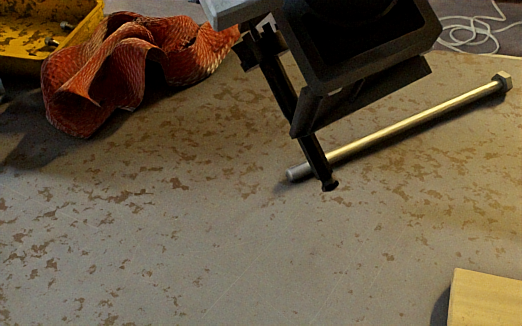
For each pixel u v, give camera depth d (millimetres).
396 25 339
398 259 465
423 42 324
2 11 774
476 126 579
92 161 561
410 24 339
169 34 652
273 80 419
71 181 542
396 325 422
